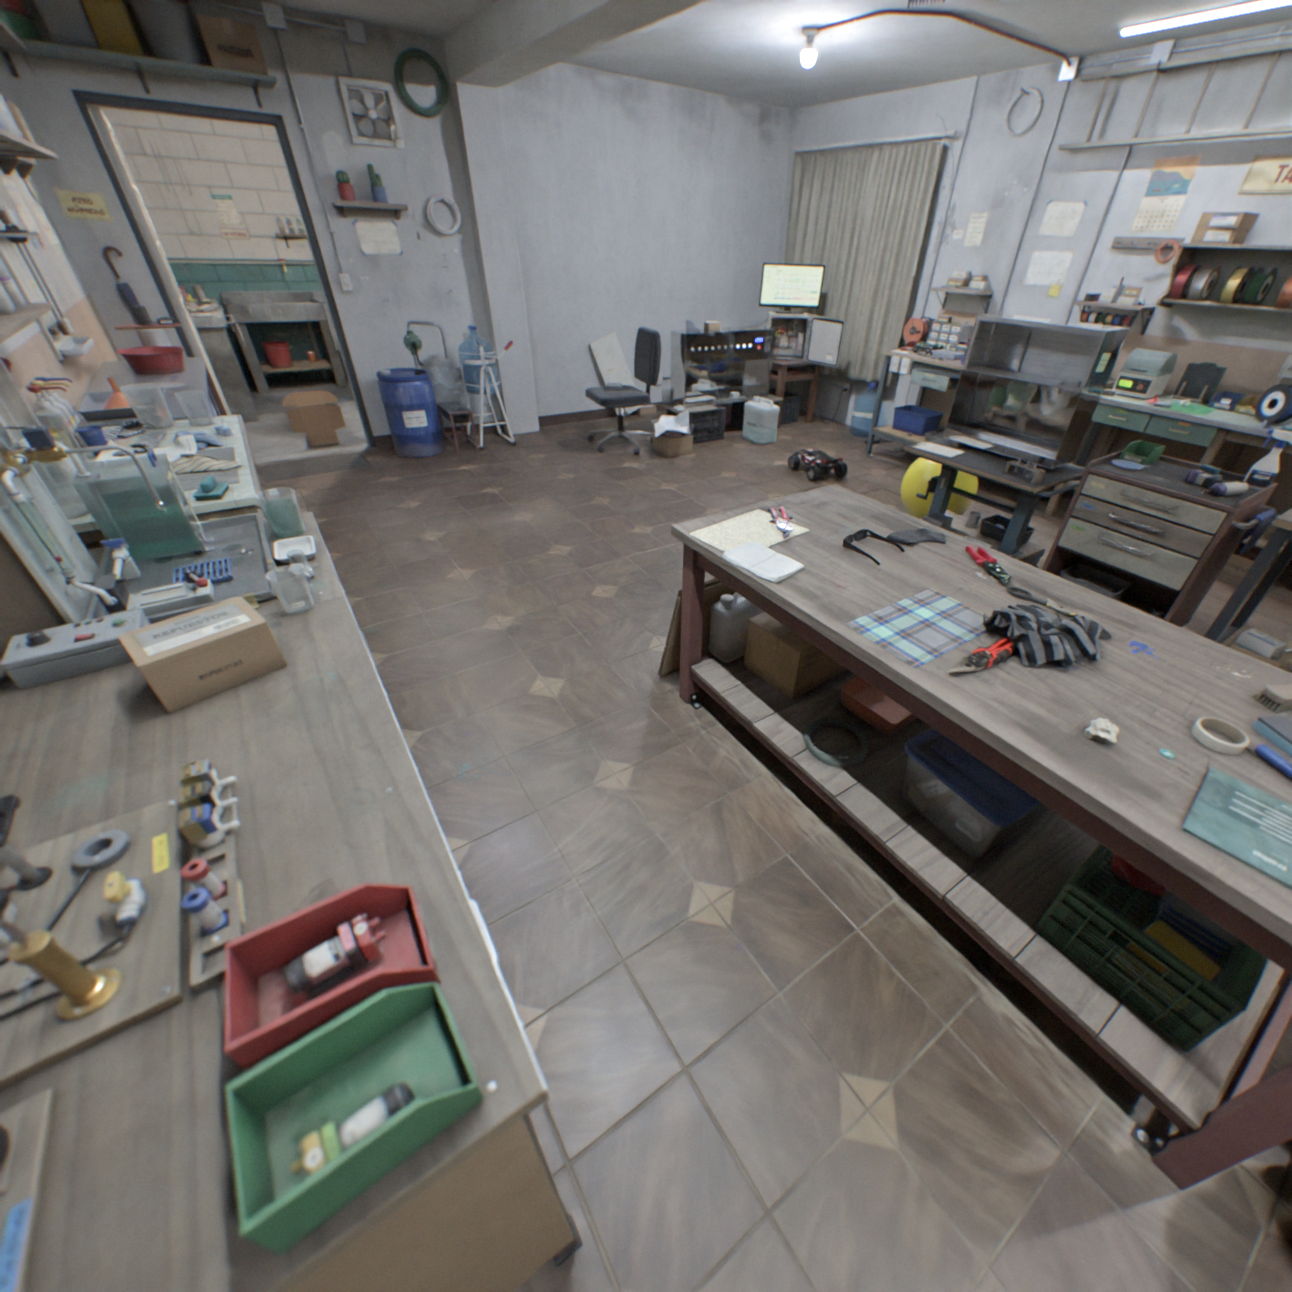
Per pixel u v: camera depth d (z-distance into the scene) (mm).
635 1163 1170
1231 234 3239
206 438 2089
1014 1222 1121
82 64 3133
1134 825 982
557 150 4556
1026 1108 1269
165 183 5488
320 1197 502
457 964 713
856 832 1851
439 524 3654
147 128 5269
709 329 4959
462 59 3749
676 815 1879
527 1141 670
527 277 4873
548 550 3412
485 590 3006
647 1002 1419
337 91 3722
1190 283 3525
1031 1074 1323
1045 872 1530
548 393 5454
